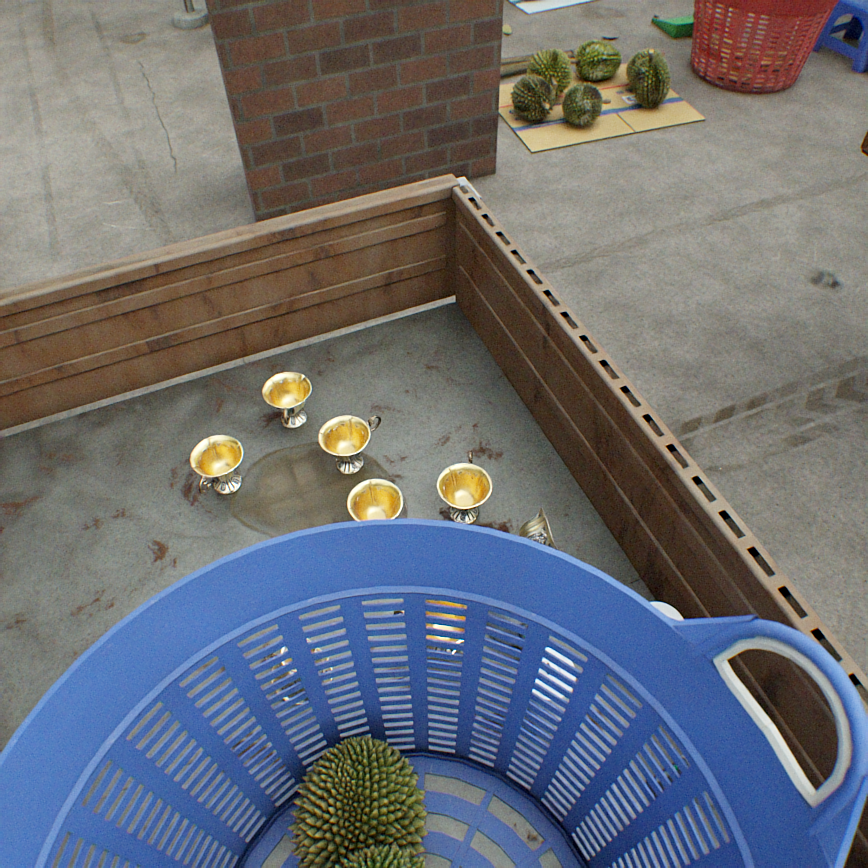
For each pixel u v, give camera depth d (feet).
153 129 11.108
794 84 11.651
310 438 4.801
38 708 2.132
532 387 4.723
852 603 5.950
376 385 5.087
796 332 7.984
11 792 2.058
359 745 3.175
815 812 1.896
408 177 9.583
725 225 9.241
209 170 10.311
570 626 2.536
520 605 2.602
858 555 6.229
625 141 10.569
